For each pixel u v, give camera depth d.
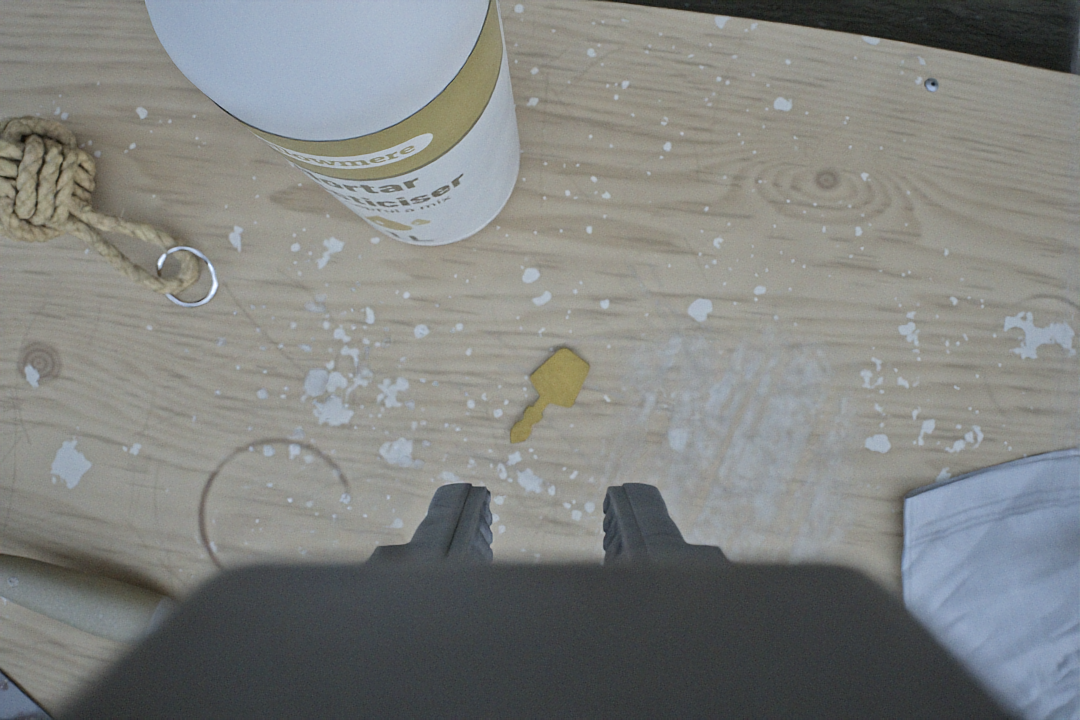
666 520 0.140
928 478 0.353
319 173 0.232
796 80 0.358
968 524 0.348
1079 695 0.337
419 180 0.243
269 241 0.365
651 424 0.358
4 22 0.372
